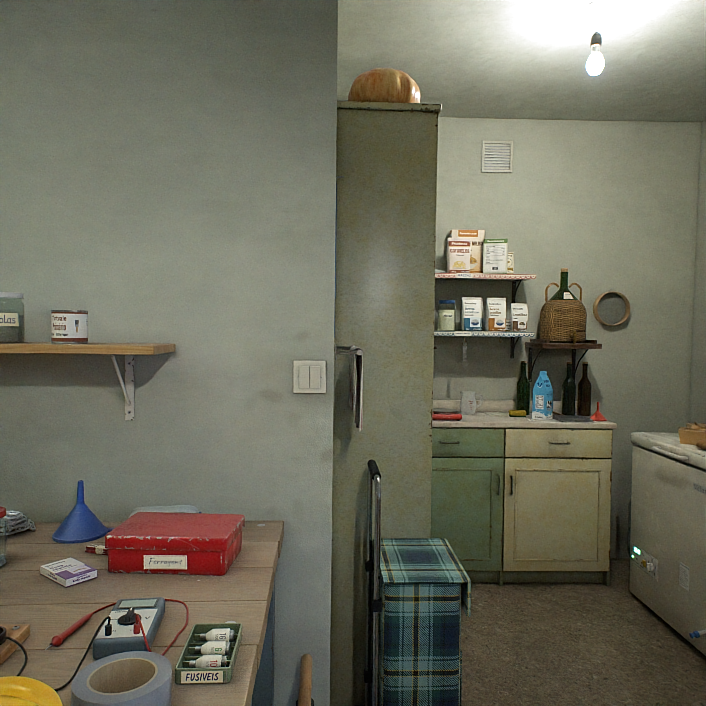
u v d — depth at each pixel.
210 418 1.560
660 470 2.973
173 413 1.556
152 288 1.541
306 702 1.341
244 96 1.533
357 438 2.043
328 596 1.592
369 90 2.060
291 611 1.589
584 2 2.397
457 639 1.705
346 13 2.488
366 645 1.993
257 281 1.552
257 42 1.530
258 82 1.534
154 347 1.353
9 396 1.535
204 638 0.949
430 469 2.059
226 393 1.560
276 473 1.573
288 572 1.585
